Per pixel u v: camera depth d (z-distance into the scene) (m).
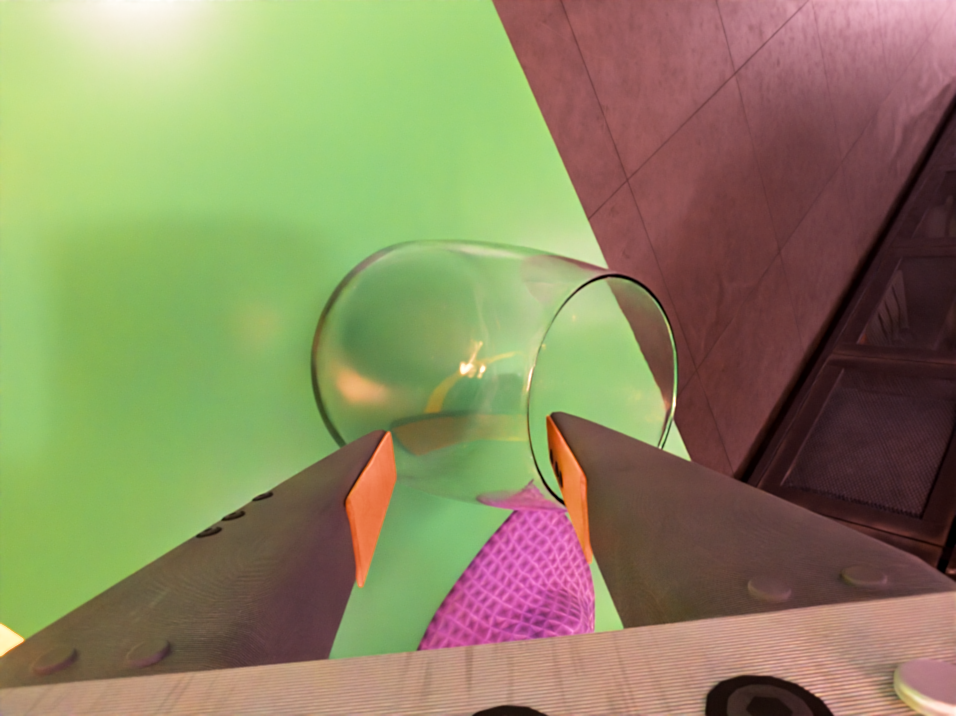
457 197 0.257
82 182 0.170
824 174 2.174
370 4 0.222
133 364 0.184
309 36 0.208
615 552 0.095
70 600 0.179
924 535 1.516
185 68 0.184
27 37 0.158
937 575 0.069
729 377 1.865
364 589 0.247
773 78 1.858
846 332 2.190
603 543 0.105
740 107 1.746
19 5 0.157
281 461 0.218
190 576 0.087
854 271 2.462
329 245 0.221
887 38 2.461
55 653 0.068
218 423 0.202
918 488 1.625
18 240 0.162
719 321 1.790
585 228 0.311
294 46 0.205
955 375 1.836
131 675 0.064
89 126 0.170
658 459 0.121
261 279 0.207
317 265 0.219
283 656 0.077
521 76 0.273
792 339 2.135
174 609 0.078
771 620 0.051
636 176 1.463
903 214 2.566
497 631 0.285
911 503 1.603
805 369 2.232
